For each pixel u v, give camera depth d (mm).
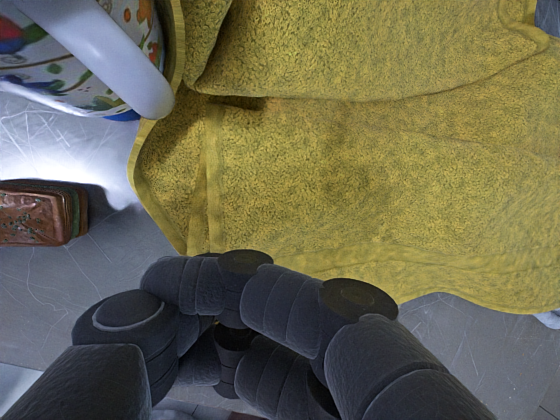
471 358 335
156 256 177
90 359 53
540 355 404
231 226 162
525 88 219
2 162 141
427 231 215
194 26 112
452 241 209
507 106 221
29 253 151
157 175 163
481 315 328
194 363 83
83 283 164
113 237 166
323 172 175
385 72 178
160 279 76
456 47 221
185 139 168
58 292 160
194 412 1166
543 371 417
